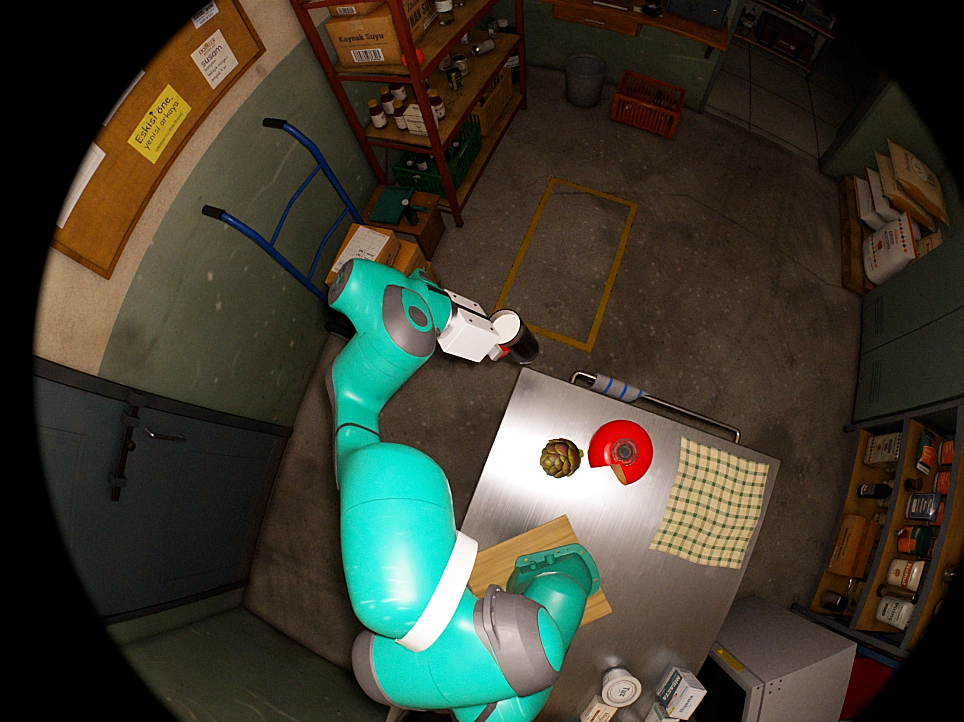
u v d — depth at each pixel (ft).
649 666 2.944
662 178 7.217
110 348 2.618
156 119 2.129
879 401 5.204
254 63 2.865
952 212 4.519
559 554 3.153
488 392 6.505
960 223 4.284
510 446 3.403
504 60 5.608
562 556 3.130
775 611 4.673
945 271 3.799
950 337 3.606
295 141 4.146
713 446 3.326
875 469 5.397
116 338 2.670
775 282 6.708
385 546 1.039
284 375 5.877
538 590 2.025
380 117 5.044
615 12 4.816
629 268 6.839
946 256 3.766
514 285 6.847
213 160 3.097
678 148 7.378
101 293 2.342
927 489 4.029
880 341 5.520
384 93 4.873
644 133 7.476
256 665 4.424
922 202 4.780
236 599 5.643
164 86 2.002
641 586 3.114
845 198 7.037
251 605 5.857
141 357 3.070
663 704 2.641
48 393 1.889
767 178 7.203
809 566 5.628
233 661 4.178
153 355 3.239
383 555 1.024
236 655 4.363
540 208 7.137
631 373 6.476
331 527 6.150
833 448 6.036
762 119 7.596
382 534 1.059
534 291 6.812
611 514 3.256
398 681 1.030
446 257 7.007
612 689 2.689
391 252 5.219
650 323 6.629
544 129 7.552
